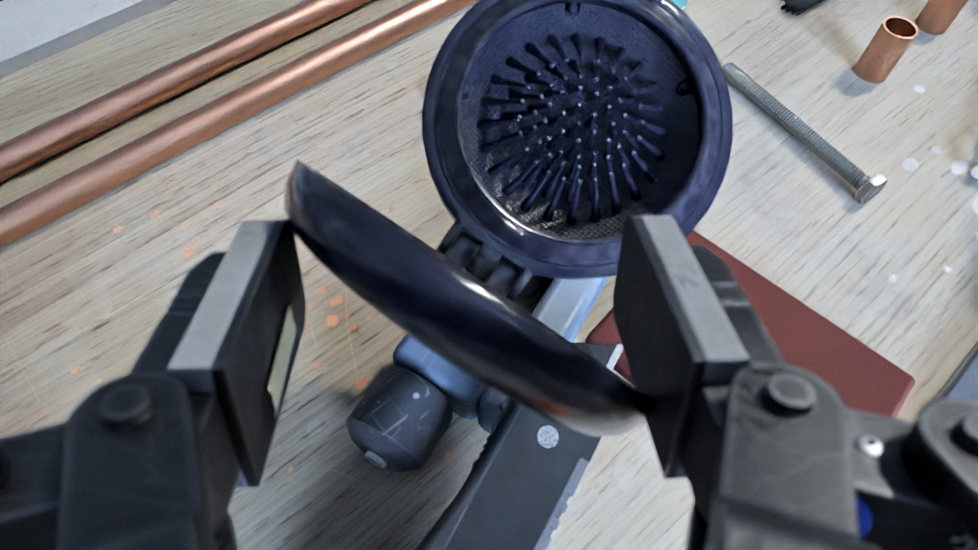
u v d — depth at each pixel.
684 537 0.213
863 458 0.071
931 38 0.346
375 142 0.300
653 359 0.094
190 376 0.077
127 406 0.068
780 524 0.053
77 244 0.269
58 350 0.244
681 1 0.344
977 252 0.274
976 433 0.065
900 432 0.073
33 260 0.264
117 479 0.062
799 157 0.300
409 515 0.216
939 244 0.276
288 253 0.106
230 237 0.272
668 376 0.087
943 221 0.282
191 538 0.051
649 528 0.214
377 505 0.217
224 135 0.301
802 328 0.244
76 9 0.448
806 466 0.064
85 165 0.275
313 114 0.309
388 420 0.202
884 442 0.072
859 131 0.309
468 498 0.188
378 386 0.211
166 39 0.335
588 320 0.254
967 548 0.067
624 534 0.213
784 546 0.051
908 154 0.302
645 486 0.222
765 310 0.248
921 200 0.288
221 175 0.289
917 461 0.068
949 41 0.345
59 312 0.252
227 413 0.080
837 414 0.069
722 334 0.081
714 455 0.076
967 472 0.063
